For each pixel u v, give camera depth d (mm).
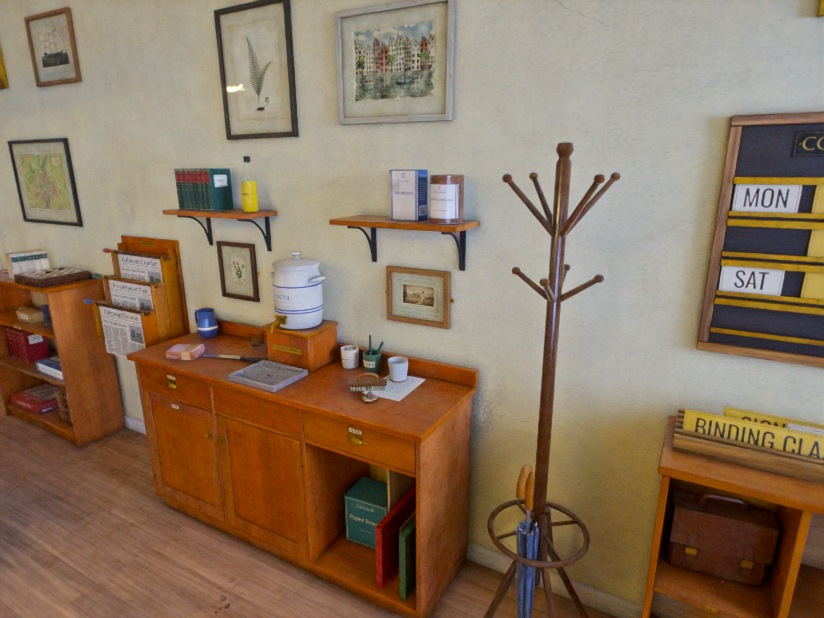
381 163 2150
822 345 1528
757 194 1524
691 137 1593
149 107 2764
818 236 1477
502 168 1905
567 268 1669
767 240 1547
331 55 2144
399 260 2221
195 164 2696
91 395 3406
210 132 2588
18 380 3857
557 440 2058
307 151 2322
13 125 3464
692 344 1731
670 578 1643
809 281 1513
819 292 1507
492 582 2276
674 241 1684
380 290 2307
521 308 2000
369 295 2344
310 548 2227
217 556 2438
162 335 2923
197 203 2506
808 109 1441
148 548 2492
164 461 2654
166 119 2722
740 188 1541
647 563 1996
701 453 1544
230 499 2433
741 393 1694
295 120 2294
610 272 1806
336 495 2336
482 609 2138
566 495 2097
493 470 2241
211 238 2760
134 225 3075
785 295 1558
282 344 2333
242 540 2535
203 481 2522
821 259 1481
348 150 2214
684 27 1535
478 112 1899
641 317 1791
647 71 1608
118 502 2834
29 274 3258
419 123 2024
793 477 1439
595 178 1332
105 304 2987
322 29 2136
